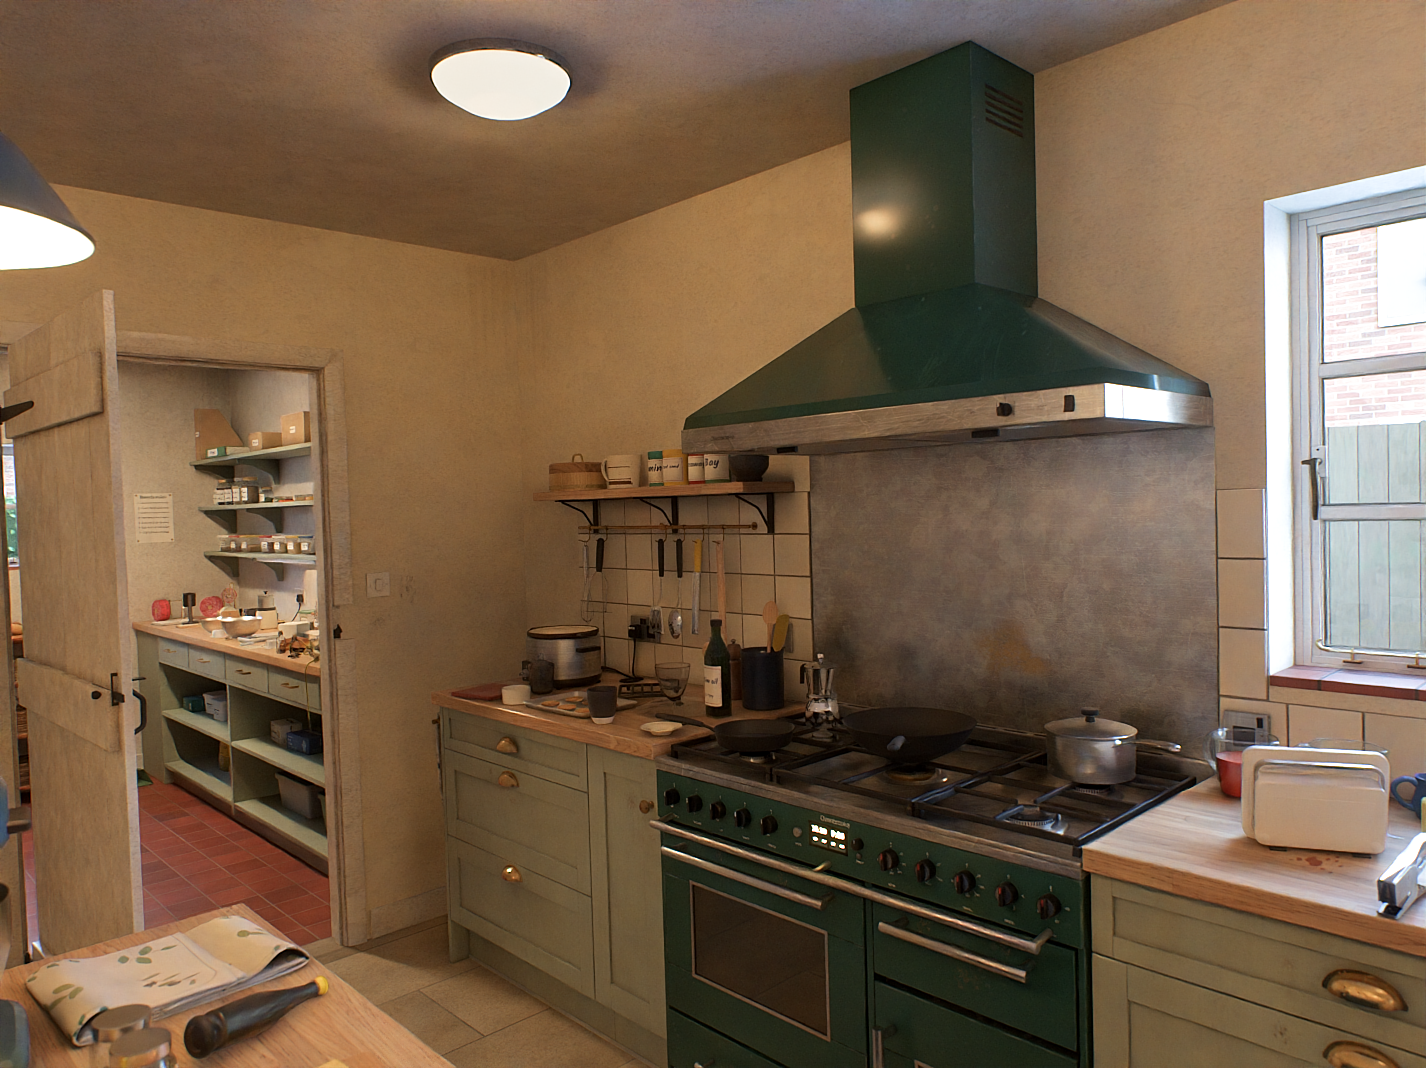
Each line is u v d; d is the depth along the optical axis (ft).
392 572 11.790
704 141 8.855
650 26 6.704
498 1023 9.598
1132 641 7.271
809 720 8.546
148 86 7.397
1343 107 6.183
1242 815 5.513
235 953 4.334
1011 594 7.961
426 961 10.972
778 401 7.594
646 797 8.324
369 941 11.530
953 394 6.425
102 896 7.690
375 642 11.648
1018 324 6.446
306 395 17.983
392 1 6.276
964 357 6.559
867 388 6.994
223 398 20.784
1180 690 7.039
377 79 7.395
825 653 9.390
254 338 10.705
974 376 6.363
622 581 11.537
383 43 6.832
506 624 12.861
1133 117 7.115
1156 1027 5.324
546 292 12.439
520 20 6.568
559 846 9.333
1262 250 6.548
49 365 8.110
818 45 7.057
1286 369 6.839
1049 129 7.575
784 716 9.076
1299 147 6.366
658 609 10.616
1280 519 6.763
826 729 9.070
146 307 9.990
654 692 10.250
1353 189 6.327
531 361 12.744
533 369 12.720
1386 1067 4.499
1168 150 6.951
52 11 6.274
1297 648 6.972
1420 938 4.355
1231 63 6.634
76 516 7.738
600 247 11.614
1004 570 7.997
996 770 7.081
